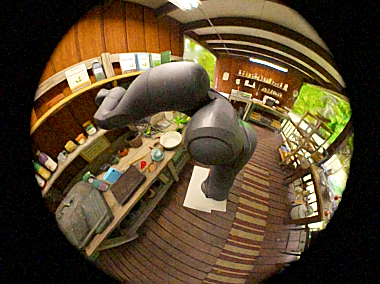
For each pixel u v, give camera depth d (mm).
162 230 712
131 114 151
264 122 2523
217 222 811
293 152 1052
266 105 2203
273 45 586
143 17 304
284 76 1512
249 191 1100
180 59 1000
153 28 468
